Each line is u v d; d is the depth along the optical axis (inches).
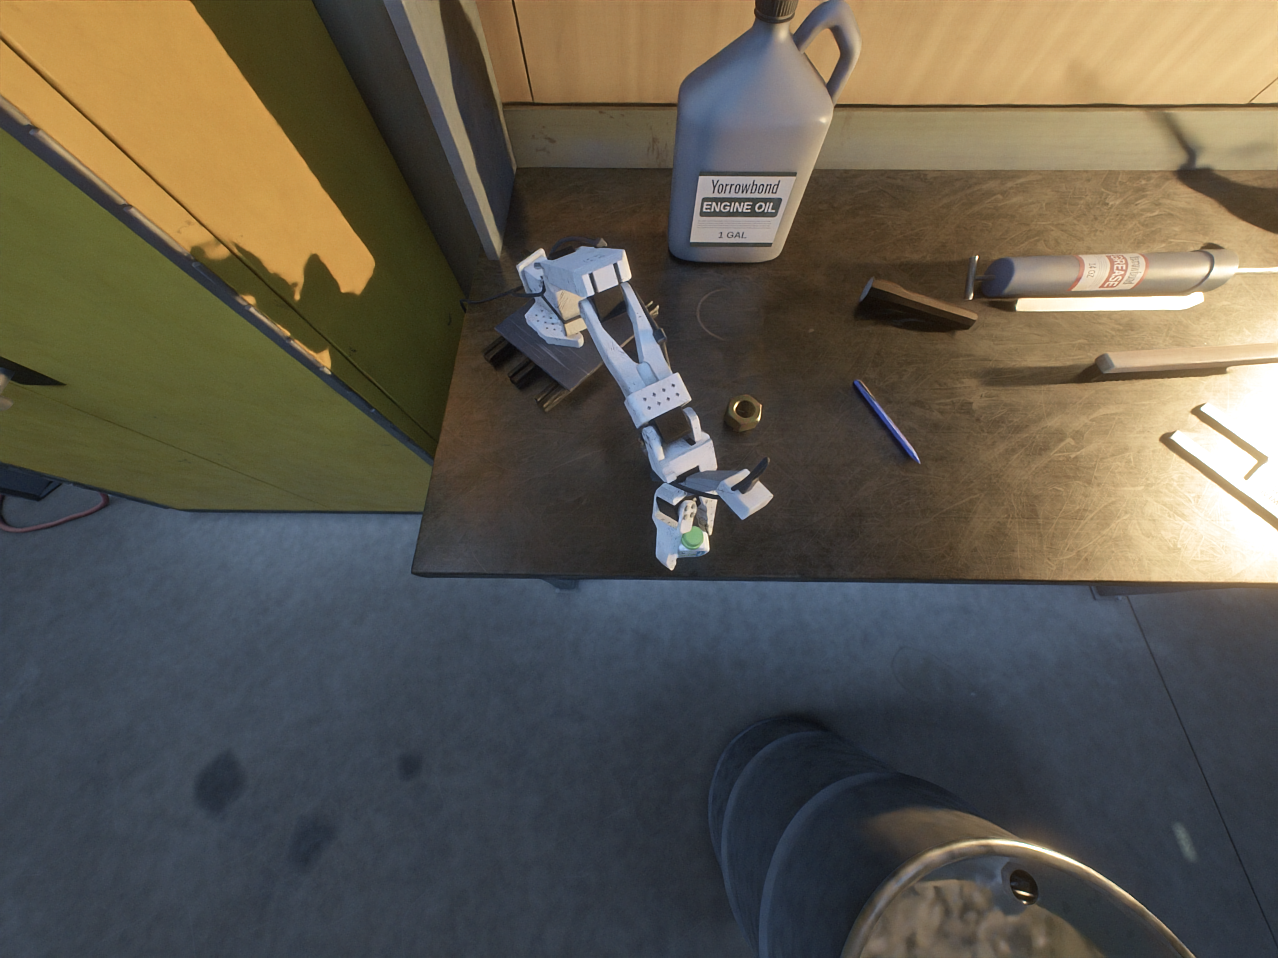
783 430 21.60
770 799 31.15
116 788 43.65
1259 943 39.23
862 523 19.72
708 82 18.45
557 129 27.25
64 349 22.24
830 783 28.37
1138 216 27.60
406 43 16.51
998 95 26.68
